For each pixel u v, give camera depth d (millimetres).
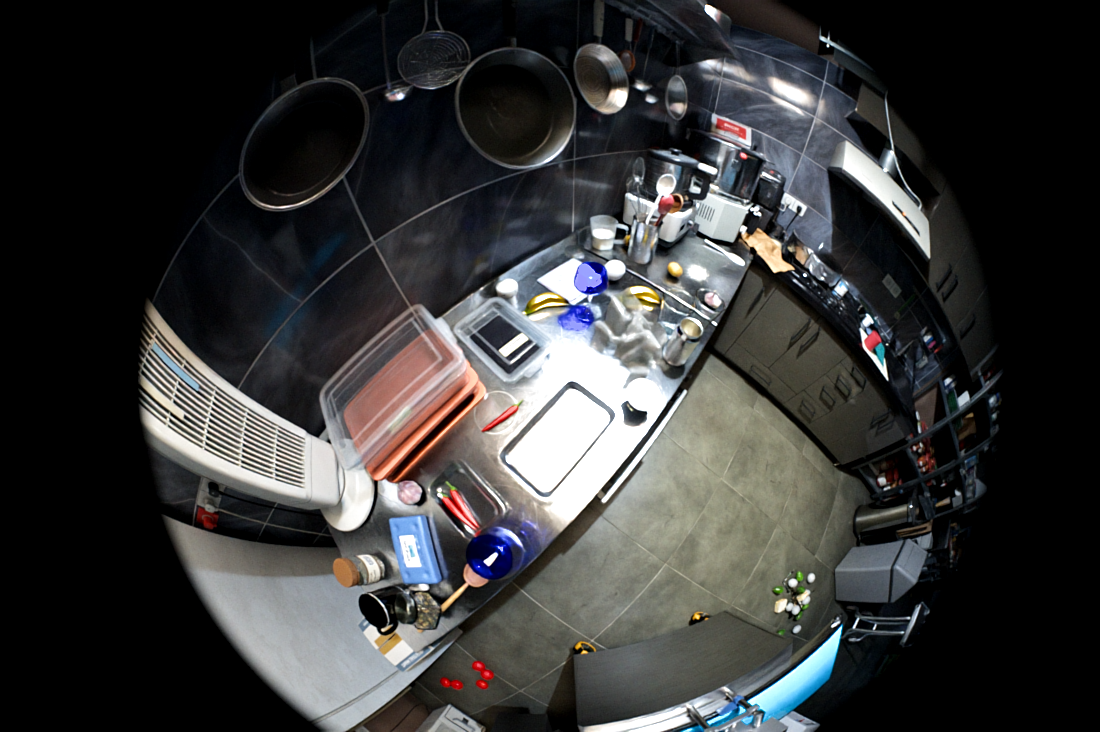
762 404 1497
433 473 470
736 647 426
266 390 258
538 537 420
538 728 217
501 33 134
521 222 620
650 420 540
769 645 334
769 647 323
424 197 368
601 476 481
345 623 311
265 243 146
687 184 672
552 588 988
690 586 961
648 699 303
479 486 458
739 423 1431
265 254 157
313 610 237
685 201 743
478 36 121
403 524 383
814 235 918
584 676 505
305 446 293
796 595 776
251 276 148
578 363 608
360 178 235
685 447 1365
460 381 506
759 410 1474
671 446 1370
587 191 713
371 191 271
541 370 597
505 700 543
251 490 138
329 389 424
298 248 214
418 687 476
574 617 902
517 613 902
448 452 495
